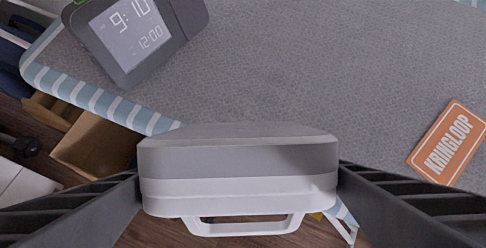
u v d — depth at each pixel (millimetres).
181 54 329
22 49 1074
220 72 322
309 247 1056
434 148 296
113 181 84
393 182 73
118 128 957
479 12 382
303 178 83
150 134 296
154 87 309
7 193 847
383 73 333
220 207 83
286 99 312
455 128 306
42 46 326
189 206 83
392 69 336
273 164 82
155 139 85
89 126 826
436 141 299
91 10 241
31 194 935
